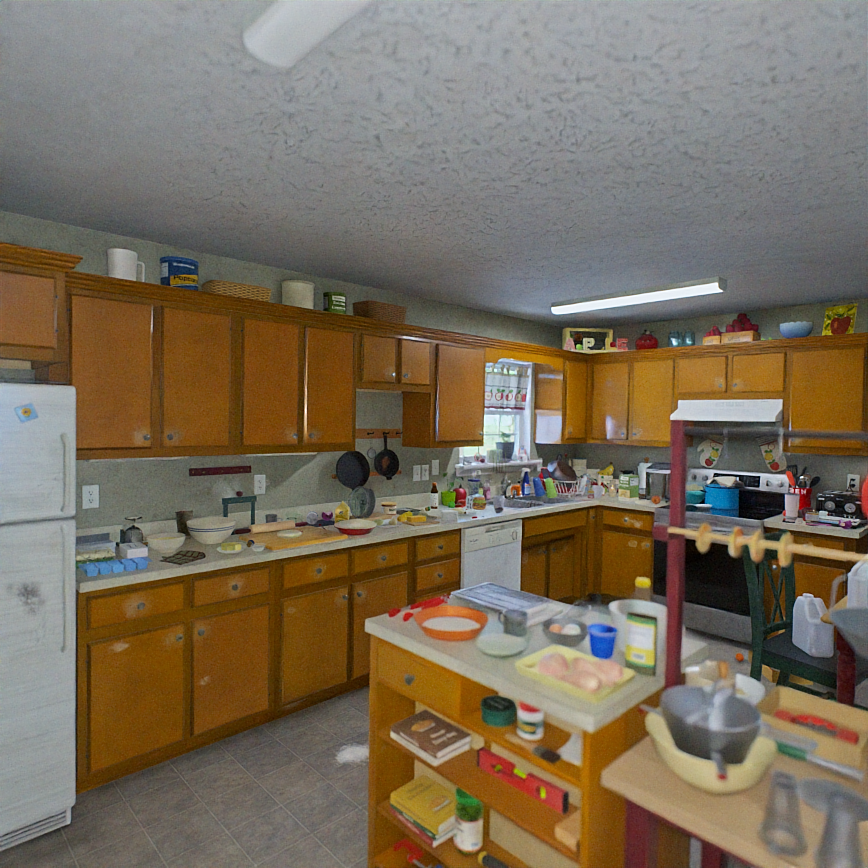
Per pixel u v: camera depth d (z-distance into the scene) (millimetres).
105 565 2477
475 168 2105
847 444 3961
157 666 2536
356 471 3970
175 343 2850
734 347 4468
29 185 2327
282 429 3261
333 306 3611
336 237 2940
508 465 5015
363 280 3857
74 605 2158
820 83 1547
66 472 2078
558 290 4064
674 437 1499
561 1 1259
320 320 3420
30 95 1665
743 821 1156
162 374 2816
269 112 1738
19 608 2040
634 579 4746
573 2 1261
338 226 2770
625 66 1486
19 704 2048
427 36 1381
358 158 2038
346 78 1557
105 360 2642
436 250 3141
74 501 2148
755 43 1388
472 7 1281
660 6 1269
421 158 2030
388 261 3377
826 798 1229
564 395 5173
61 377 2544
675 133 1827
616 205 2445
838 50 1409
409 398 4227
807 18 1300
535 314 5004
